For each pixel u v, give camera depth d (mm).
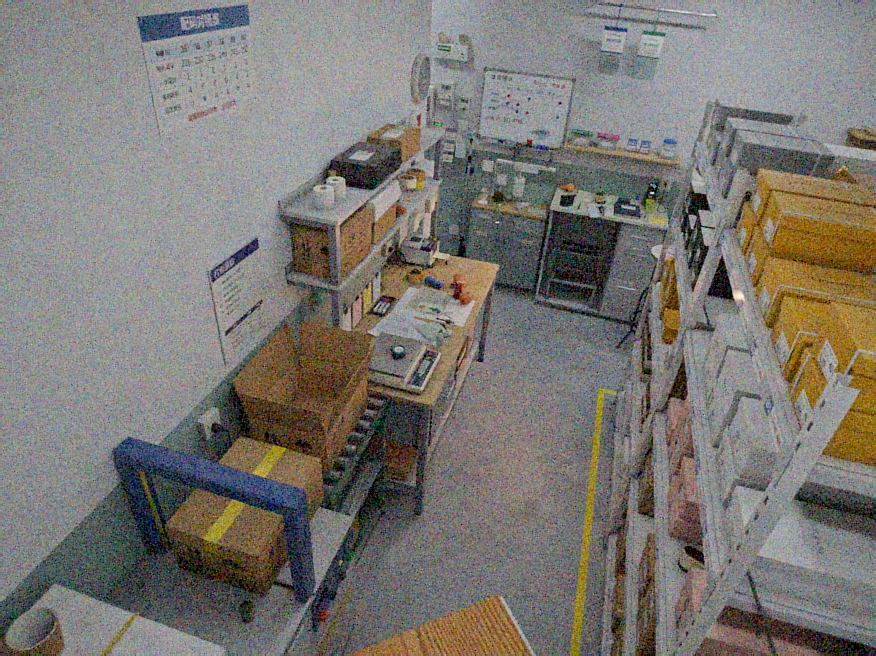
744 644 1412
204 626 1718
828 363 1068
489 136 4767
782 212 1501
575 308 4876
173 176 1674
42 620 1337
